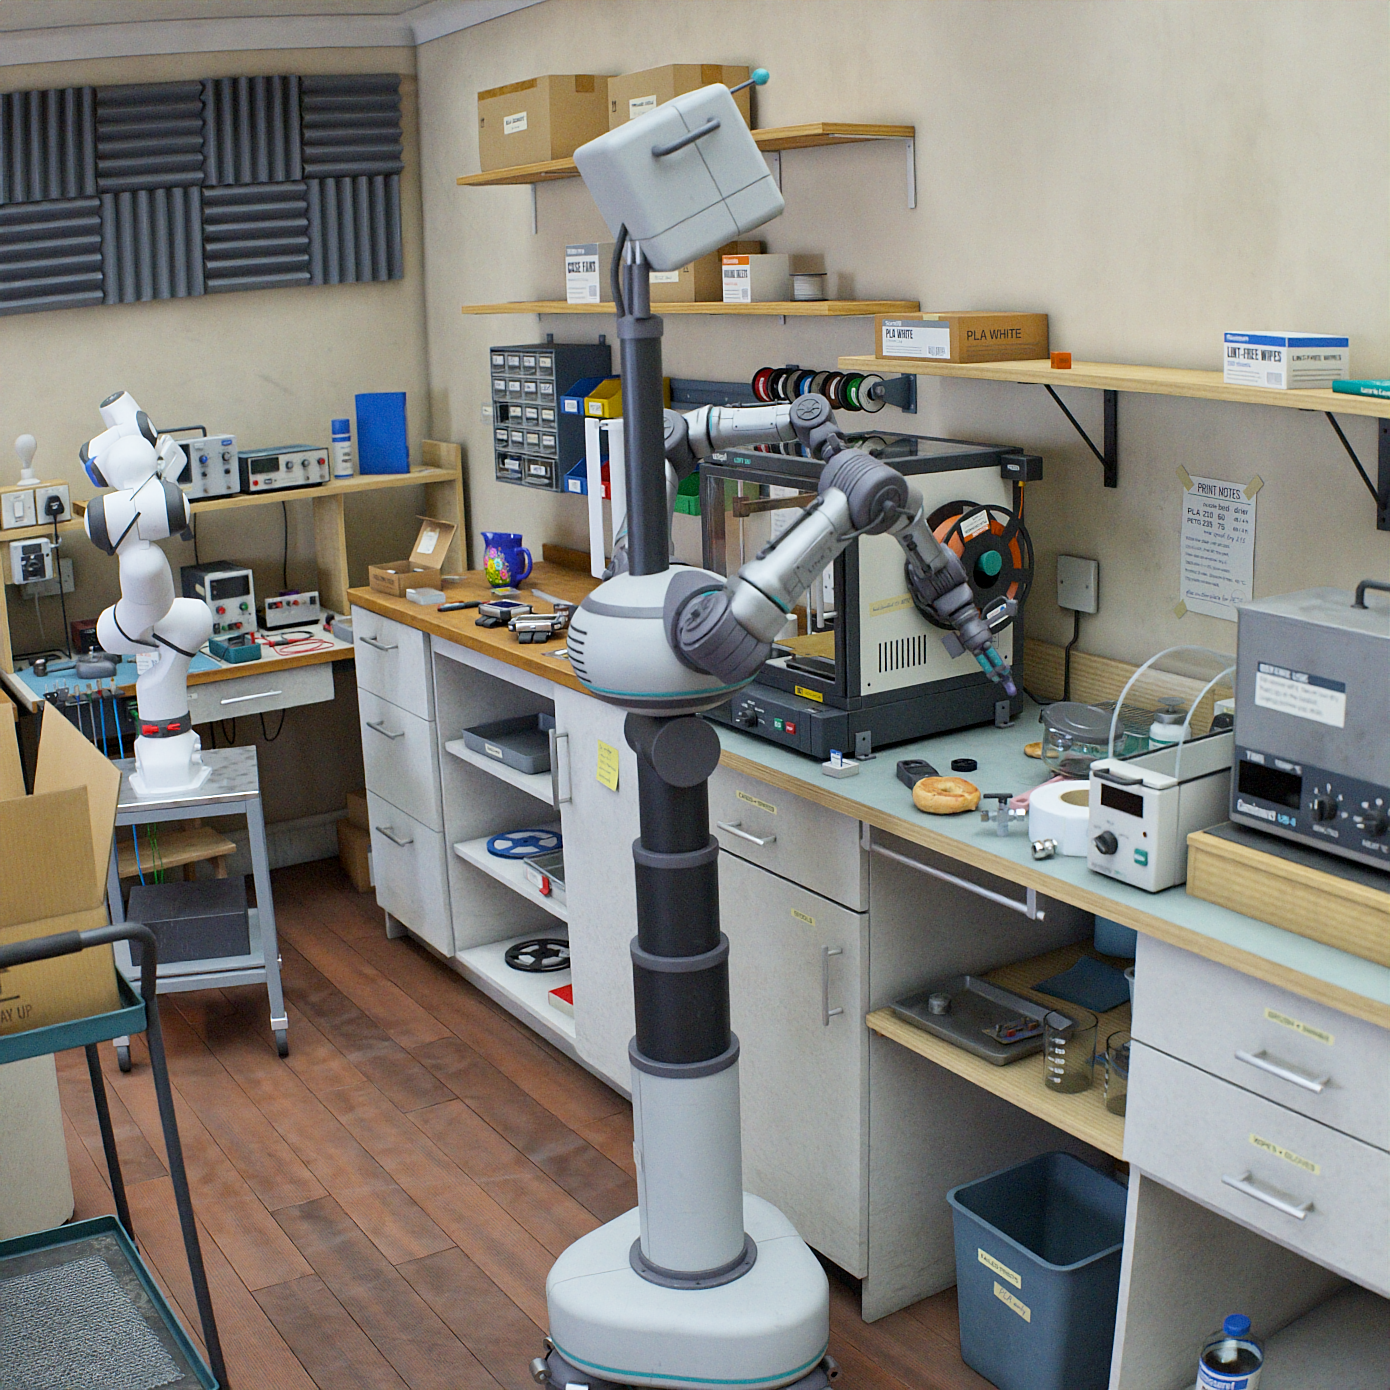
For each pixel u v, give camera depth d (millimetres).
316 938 4391
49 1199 2917
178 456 3898
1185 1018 1967
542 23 4046
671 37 3586
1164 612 2695
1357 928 1798
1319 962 1795
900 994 2572
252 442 4660
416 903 4120
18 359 4242
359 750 5020
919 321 2752
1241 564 2537
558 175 3938
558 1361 2409
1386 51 2119
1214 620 2607
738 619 2004
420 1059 3695
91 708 3872
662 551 2170
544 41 4052
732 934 2808
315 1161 3252
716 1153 2335
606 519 4161
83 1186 3127
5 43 3995
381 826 4235
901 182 3048
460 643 3628
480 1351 2635
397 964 4217
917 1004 2549
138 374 4438
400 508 4947
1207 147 2437
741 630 2009
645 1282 2380
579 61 3927
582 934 3380
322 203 4610
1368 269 2235
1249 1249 2285
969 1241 2476
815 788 2505
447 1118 3430
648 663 2101
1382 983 1729
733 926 2801
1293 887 1871
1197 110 2437
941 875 2308
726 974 2315
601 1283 2379
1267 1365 2308
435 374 4869
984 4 2773
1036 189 2764
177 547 4597
